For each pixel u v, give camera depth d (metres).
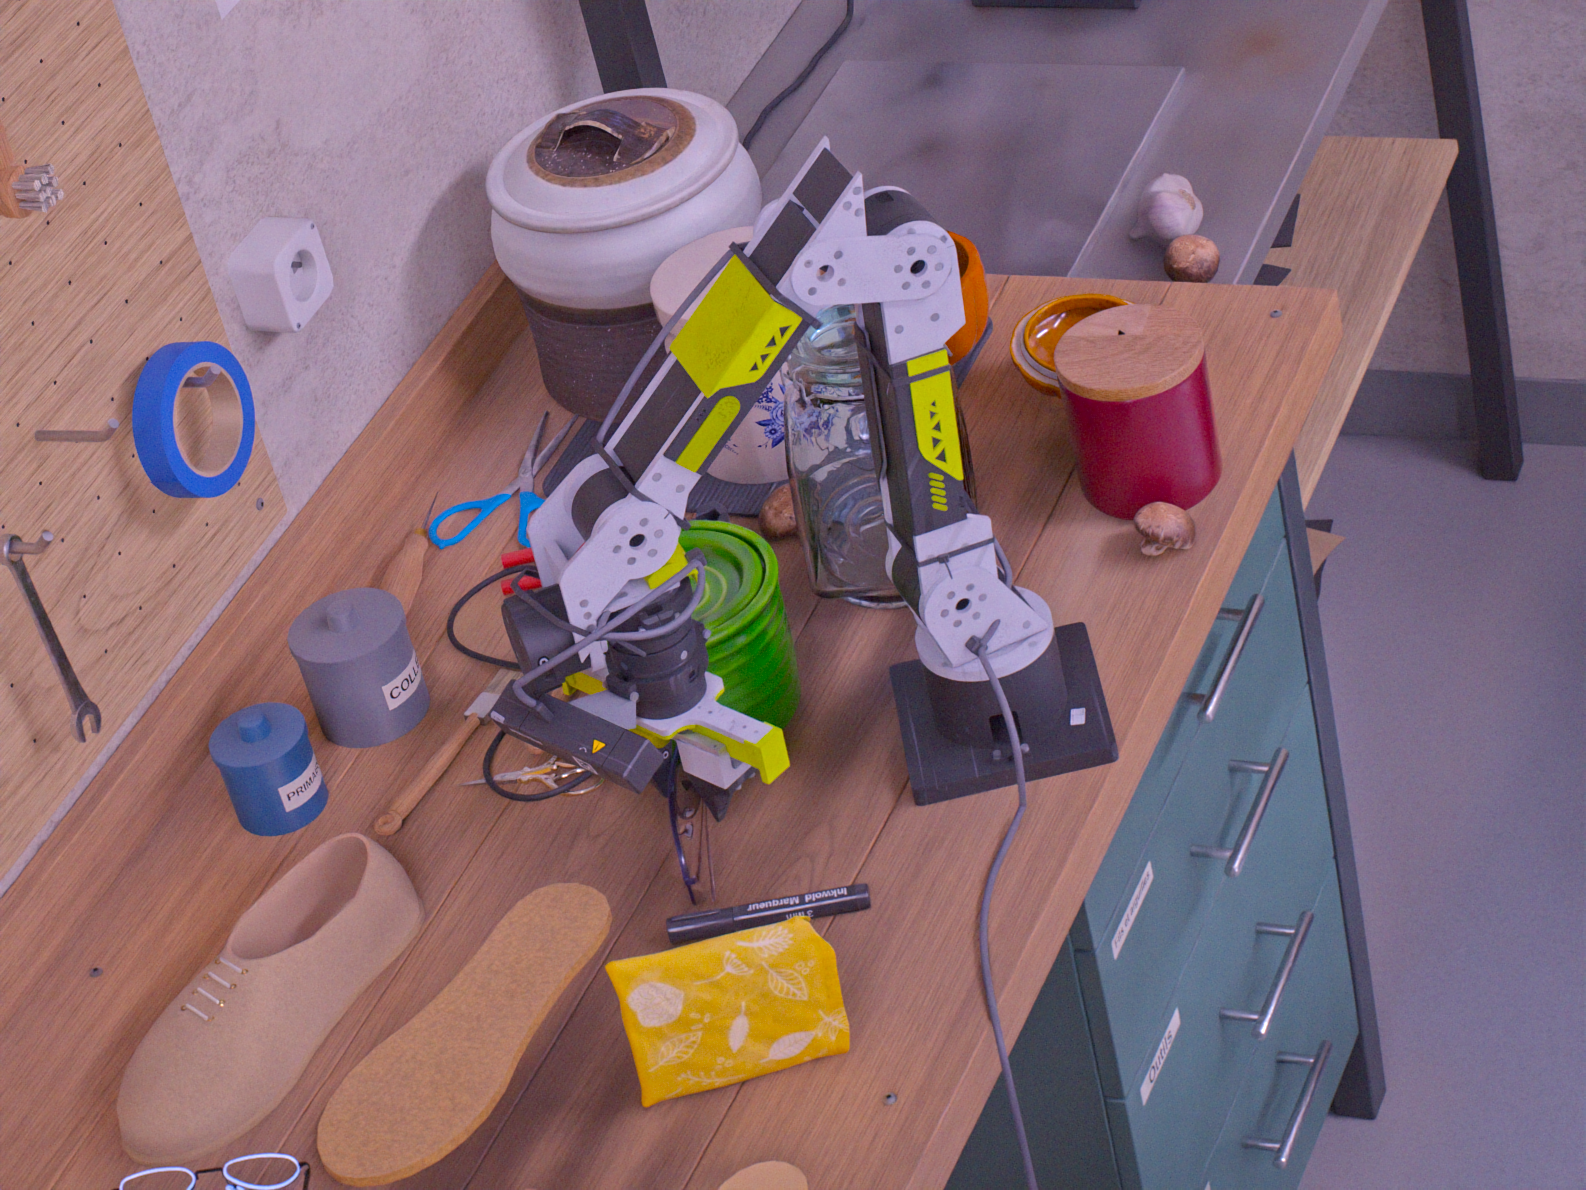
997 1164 2.765
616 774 2.322
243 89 2.775
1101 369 2.636
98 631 2.603
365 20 2.923
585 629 2.339
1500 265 3.930
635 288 2.866
